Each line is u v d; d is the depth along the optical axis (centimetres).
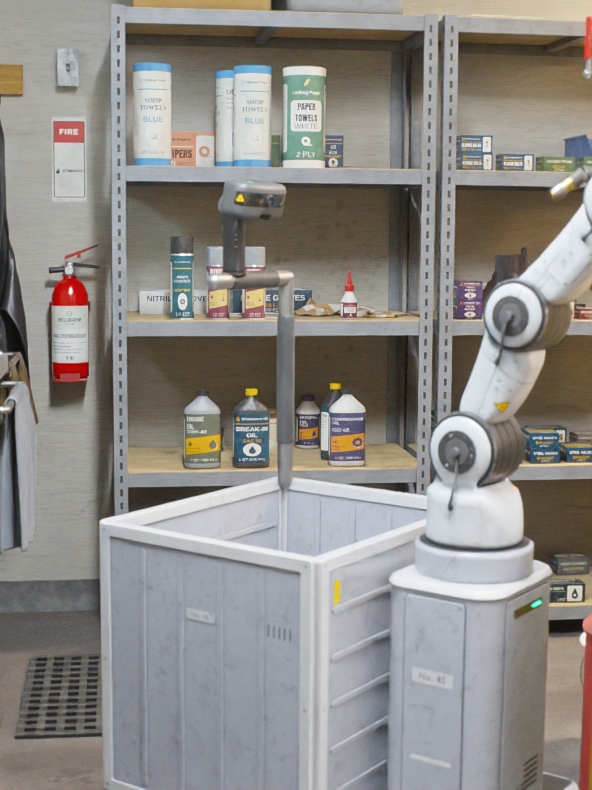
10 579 416.1
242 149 367.9
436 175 379.9
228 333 369.7
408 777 221.6
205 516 259.6
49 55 397.9
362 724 225.0
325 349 420.3
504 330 209.7
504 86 417.4
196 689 227.2
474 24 368.0
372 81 411.8
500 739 216.1
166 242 409.6
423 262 374.2
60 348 397.7
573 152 410.7
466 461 216.4
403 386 425.2
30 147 400.6
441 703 216.4
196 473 373.4
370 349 422.2
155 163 364.1
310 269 416.5
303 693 213.4
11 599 416.6
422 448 380.9
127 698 237.0
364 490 267.7
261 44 404.5
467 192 420.1
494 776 215.9
